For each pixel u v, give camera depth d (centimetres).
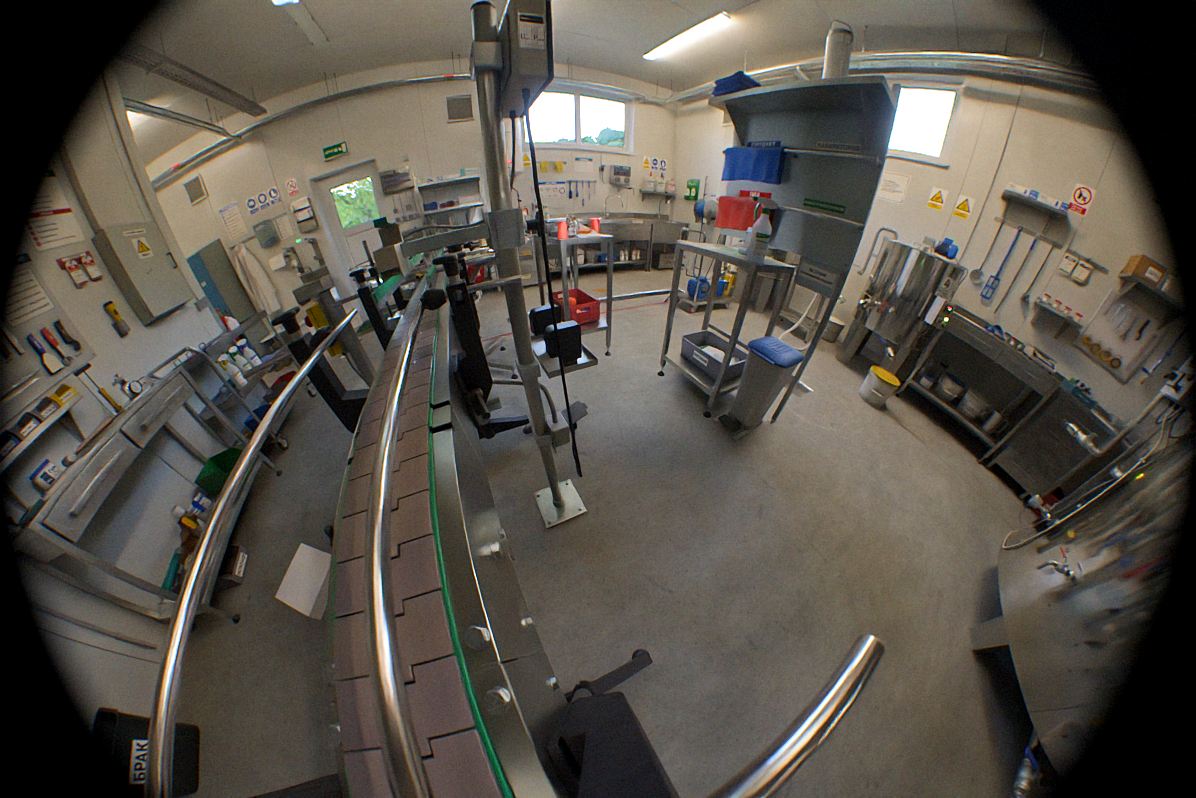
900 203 121.1
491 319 255.5
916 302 115.5
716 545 89.9
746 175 88.4
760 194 93.6
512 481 113.8
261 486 97.2
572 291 196.6
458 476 18.9
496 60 18.2
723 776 32.8
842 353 194.0
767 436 131.0
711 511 101.0
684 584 80.0
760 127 73.9
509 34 14.9
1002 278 67.7
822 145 57.9
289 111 86.2
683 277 384.9
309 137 122.1
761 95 54.7
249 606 50.0
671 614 72.7
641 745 5.2
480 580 13.6
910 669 37.6
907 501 89.2
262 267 168.9
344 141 146.0
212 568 42.6
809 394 159.4
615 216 369.9
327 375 25.5
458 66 148.2
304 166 138.8
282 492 97.0
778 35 88.0
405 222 247.7
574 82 202.2
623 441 131.1
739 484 109.8
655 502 105.6
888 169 114.3
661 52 152.6
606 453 125.6
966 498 79.7
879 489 97.9
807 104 49.8
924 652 39.3
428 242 33.1
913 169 95.4
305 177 147.0
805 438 128.6
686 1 77.1
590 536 95.3
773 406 149.7
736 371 138.7
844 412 144.6
